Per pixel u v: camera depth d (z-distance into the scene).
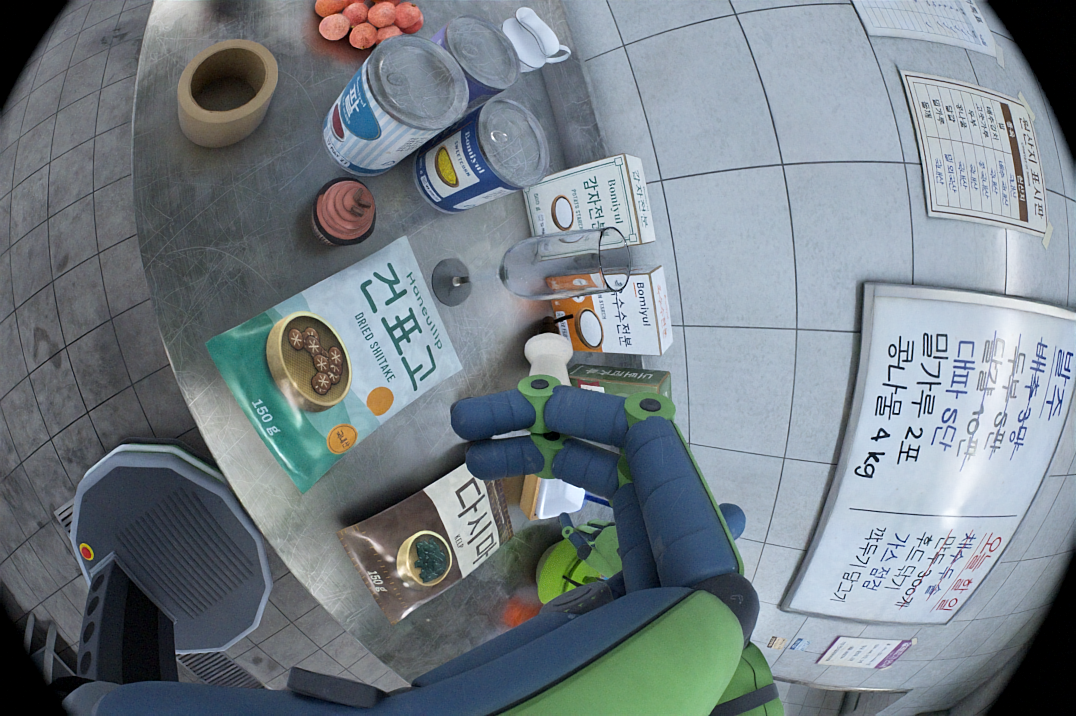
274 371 0.241
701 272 0.530
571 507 0.551
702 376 0.600
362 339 0.293
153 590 0.405
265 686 0.733
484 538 0.414
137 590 0.351
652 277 0.430
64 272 0.346
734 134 0.399
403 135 0.248
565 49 0.393
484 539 0.413
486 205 0.444
